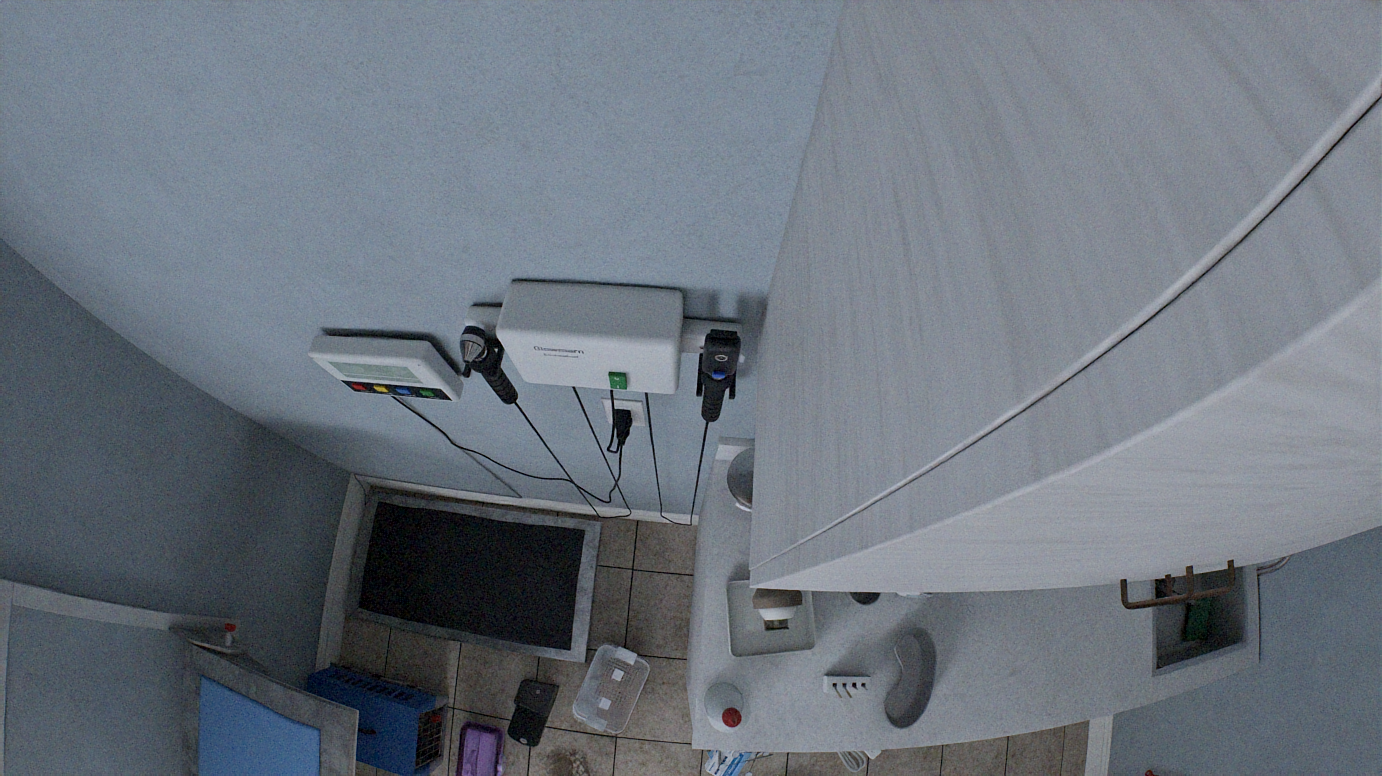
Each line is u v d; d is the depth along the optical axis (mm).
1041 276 92
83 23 162
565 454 1214
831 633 947
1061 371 85
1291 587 791
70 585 578
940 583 362
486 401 929
